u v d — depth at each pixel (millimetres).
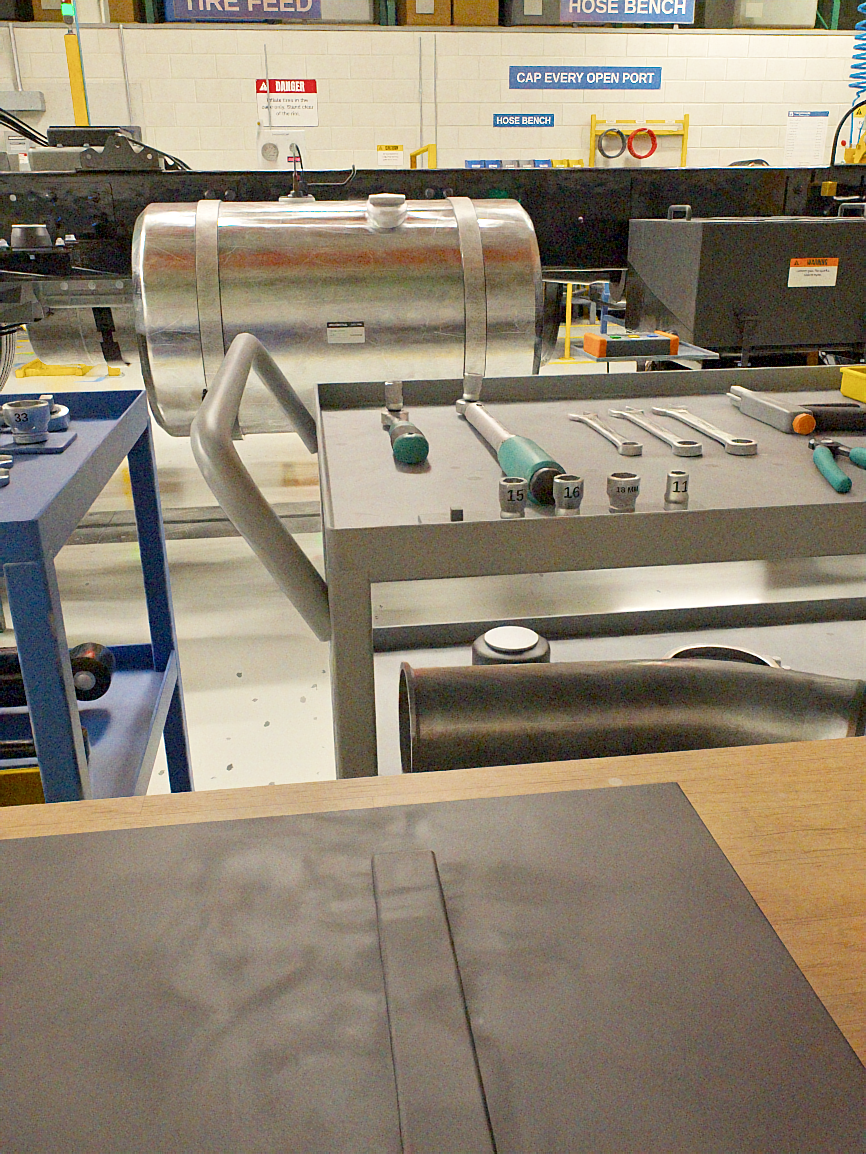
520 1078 273
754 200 3030
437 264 2372
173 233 2330
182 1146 254
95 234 2809
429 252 2377
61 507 753
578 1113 262
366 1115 262
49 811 490
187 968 313
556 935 326
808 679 957
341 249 2355
